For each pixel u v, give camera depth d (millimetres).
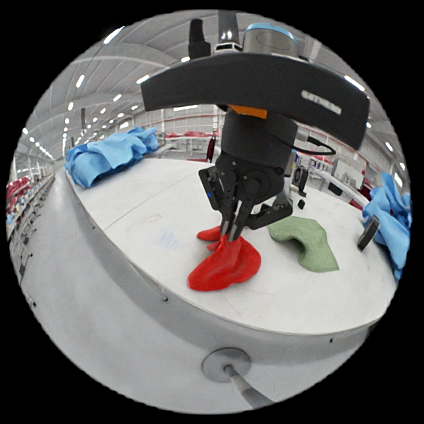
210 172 158
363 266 138
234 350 425
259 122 73
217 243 189
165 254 236
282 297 157
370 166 4759
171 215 341
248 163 119
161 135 1889
